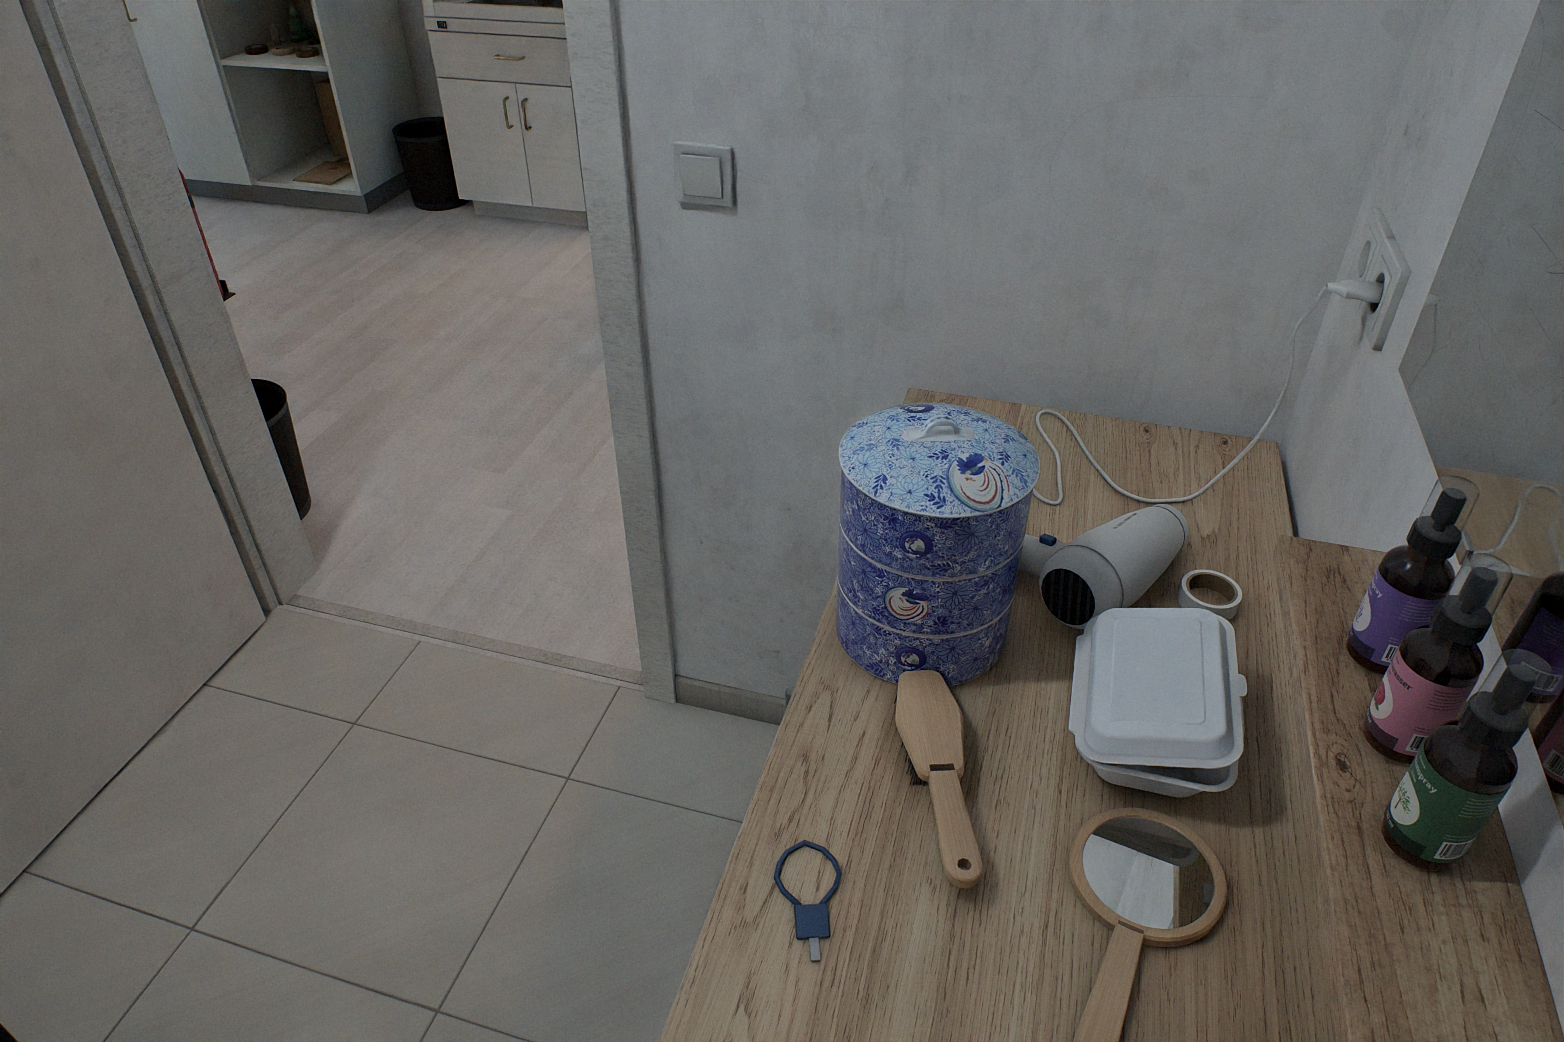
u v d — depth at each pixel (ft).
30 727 5.480
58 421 5.351
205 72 12.499
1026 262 4.294
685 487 5.557
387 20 12.868
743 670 6.292
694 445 5.370
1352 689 2.283
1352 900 1.867
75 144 5.292
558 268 11.905
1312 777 2.102
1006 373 4.621
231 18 12.450
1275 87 3.646
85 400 5.489
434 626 7.157
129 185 5.519
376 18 12.664
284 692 6.672
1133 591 3.277
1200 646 2.887
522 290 11.444
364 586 7.503
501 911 5.435
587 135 4.461
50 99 4.987
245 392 6.629
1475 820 1.800
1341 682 2.300
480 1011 5.000
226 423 6.515
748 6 4.001
